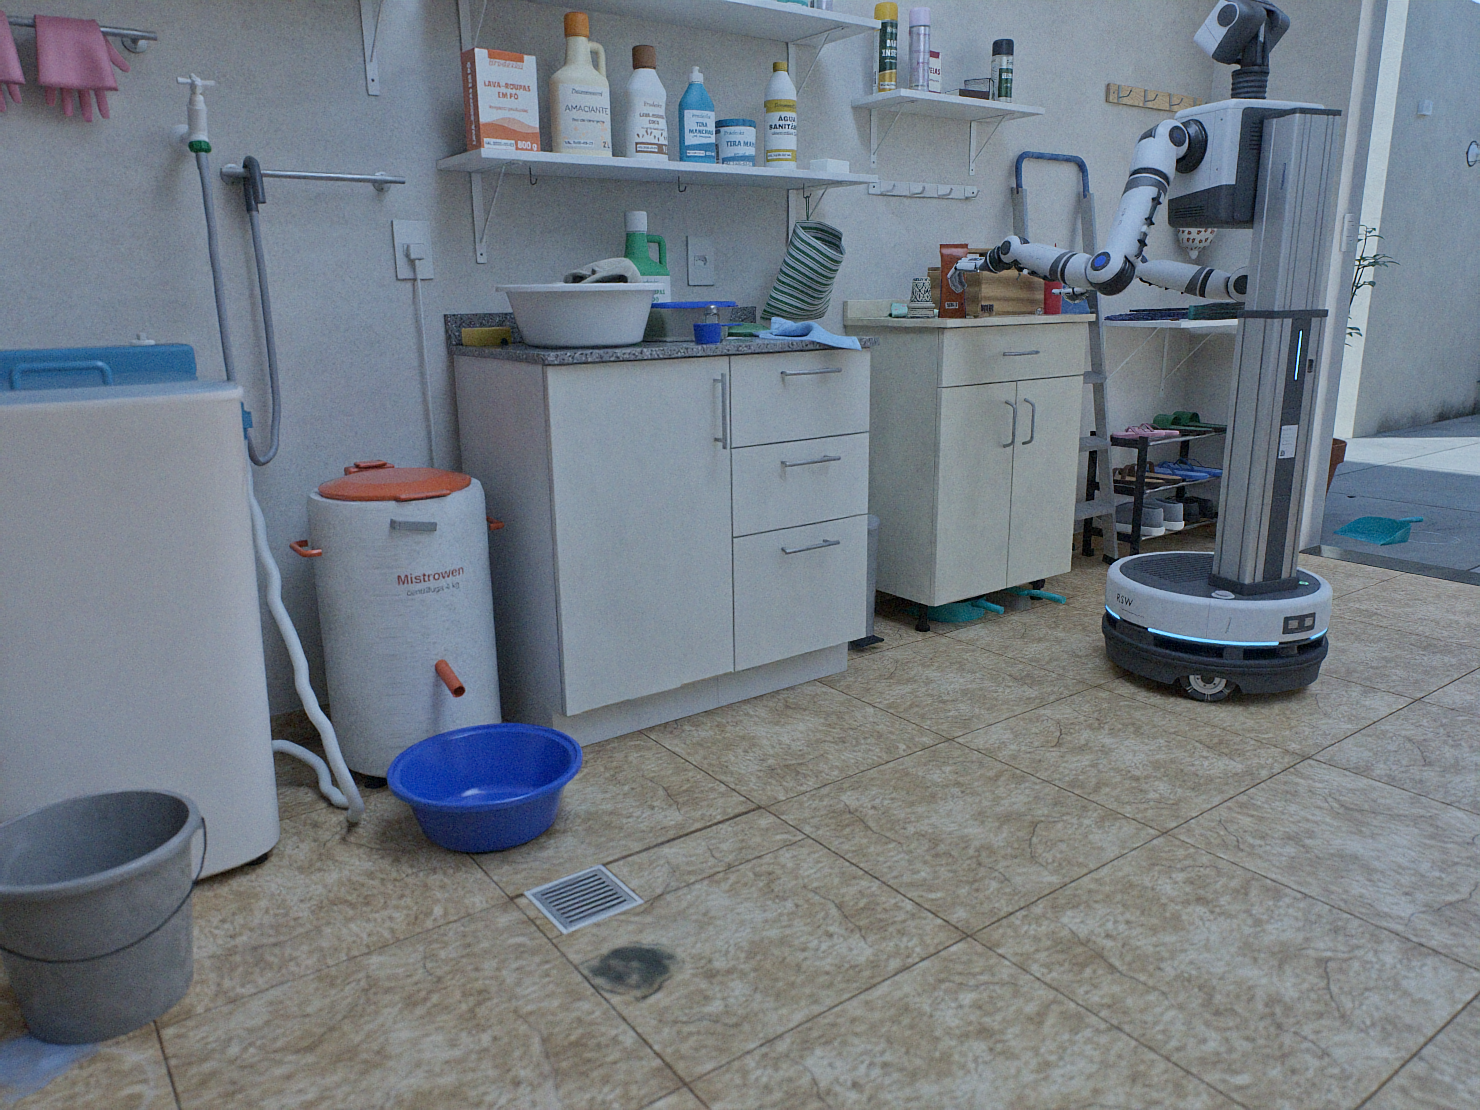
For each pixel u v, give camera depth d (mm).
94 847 1593
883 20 2862
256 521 2000
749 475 2395
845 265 3075
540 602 2246
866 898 1752
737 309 2855
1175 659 2537
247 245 2145
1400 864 1831
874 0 2953
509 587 2371
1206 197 2421
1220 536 2566
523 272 2501
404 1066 1386
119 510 1600
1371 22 3561
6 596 1540
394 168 2284
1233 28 2370
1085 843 1915
